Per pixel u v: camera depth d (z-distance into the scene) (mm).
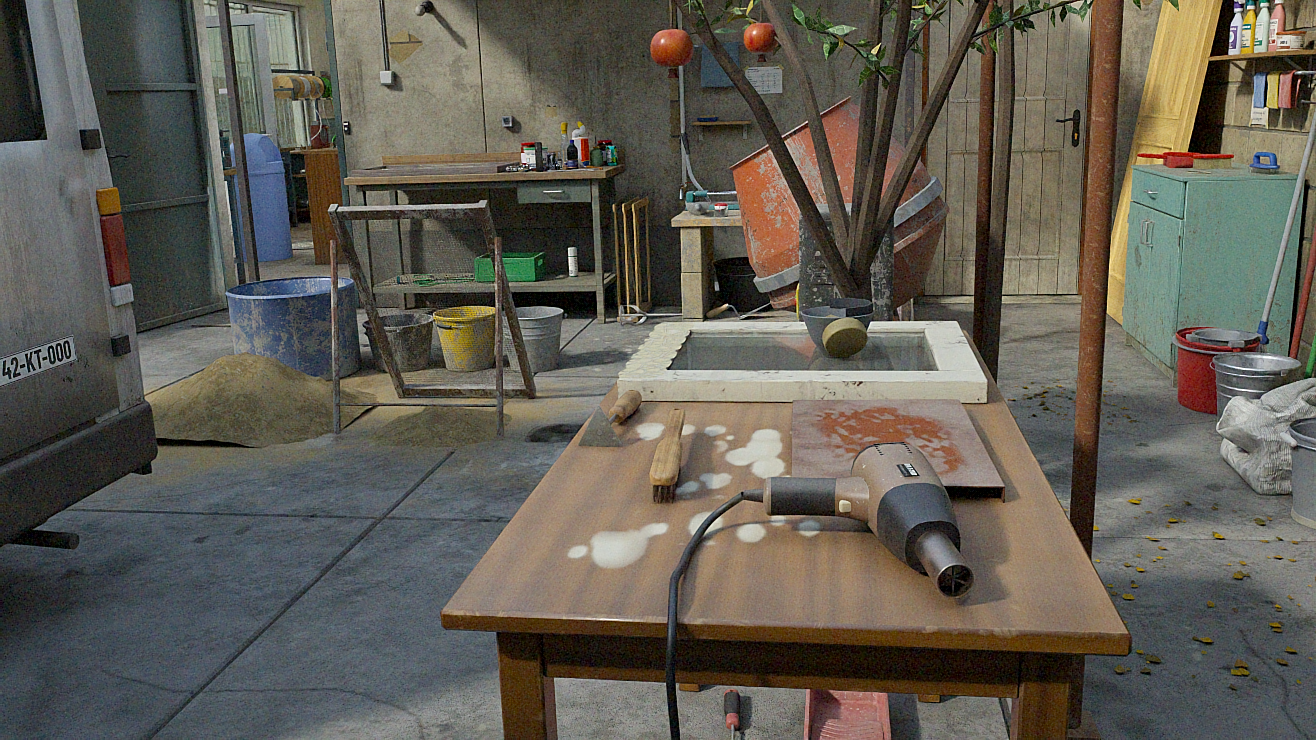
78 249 2793
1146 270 4974
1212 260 4494
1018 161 6608
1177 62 5566
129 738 2293
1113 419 4228
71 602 2953
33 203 2634
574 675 1111
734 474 1419
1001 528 1213
